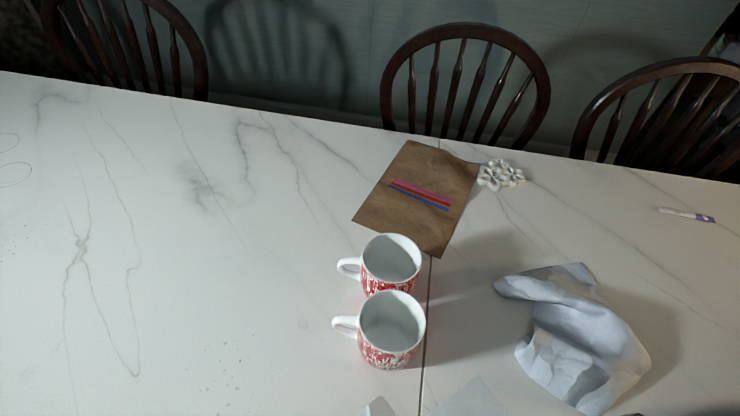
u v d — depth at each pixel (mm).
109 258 592
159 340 518
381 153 795
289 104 2229
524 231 687
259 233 643
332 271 606
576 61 1789
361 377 506
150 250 607
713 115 1008
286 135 810
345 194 714
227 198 687
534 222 703
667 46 1678
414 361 524
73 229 622
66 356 496
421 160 779
